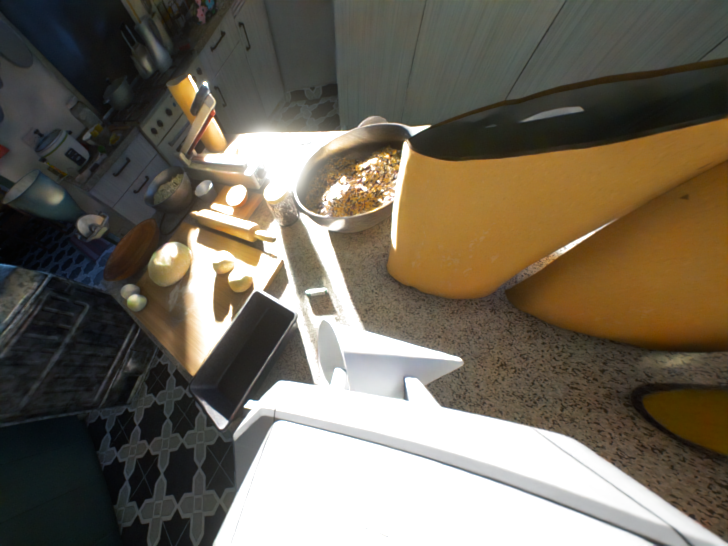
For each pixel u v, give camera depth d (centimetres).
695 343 27.4
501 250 26.9
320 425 7.5
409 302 42.2
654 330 27.3
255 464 6.4
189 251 70.2
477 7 118.2
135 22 192.7
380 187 45.5
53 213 69.4
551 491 5.7
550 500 5.6
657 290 24.5
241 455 8.9
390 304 43.3
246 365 50.3
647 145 16.8
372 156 48.8
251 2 197.3
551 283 29.9
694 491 27.5
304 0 190.2
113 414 176.0
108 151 163.5
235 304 56.6
